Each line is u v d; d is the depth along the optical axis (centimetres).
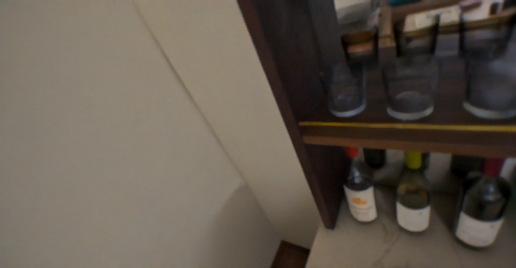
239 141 102.4
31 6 56.0
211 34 69.5
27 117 56.3
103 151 70.0
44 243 59.8
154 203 84.1
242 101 83.6
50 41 59.1
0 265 53.6
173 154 89.7
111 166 72.0
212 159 106.5
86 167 66.6
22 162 55.9
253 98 80.0
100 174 69.6
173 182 90.2
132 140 76.8
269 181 114.8
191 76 87.0
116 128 72.7
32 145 57.2
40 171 58.6
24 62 55.5
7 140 53.7
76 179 64.8
